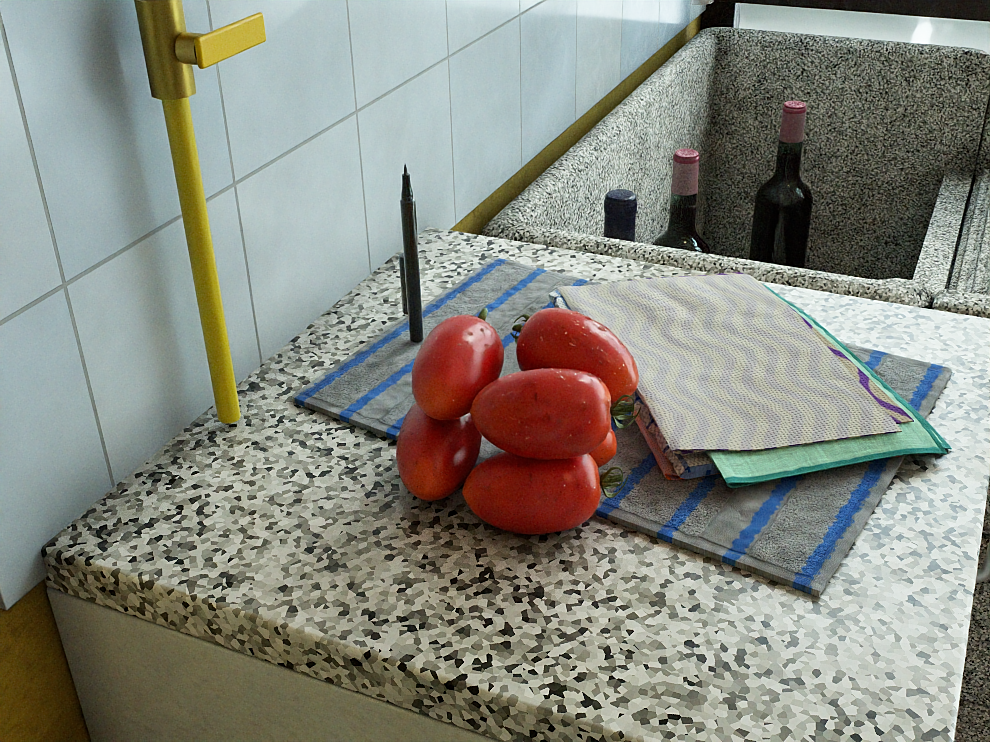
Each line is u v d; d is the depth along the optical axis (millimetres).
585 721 501
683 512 618
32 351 579
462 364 606
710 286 821
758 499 626
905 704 504
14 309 562
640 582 577
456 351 610
